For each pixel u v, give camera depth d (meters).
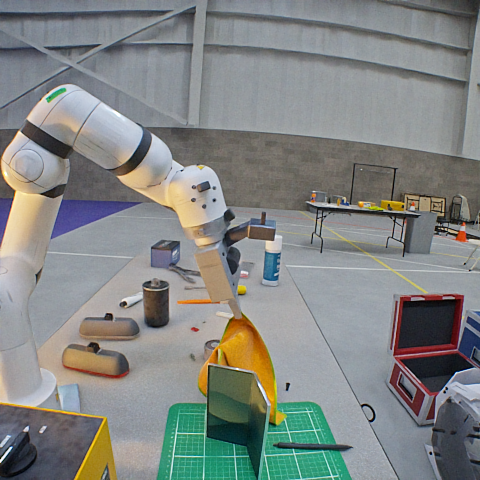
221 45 9.108
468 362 1.612
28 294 0.428
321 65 9.430
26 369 0.411
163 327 0.866
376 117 9.893
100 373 0.633
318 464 0.442
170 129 9.666
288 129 9.883
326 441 0.490
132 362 0.688
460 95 9.704
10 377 0.393
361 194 10.320
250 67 9.439
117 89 9.108
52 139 0.358
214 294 0.482
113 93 9.460
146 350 0.744
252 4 8.952
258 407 0.414
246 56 9.352
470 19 9.106
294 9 8.981
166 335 0.824
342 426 0.528
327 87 9.641
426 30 9.209
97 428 0.307
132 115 9.653
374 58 9.394
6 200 9.300
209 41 9.162
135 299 0.996
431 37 9.275
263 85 9.542
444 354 1.699
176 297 1.079
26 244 0.477
